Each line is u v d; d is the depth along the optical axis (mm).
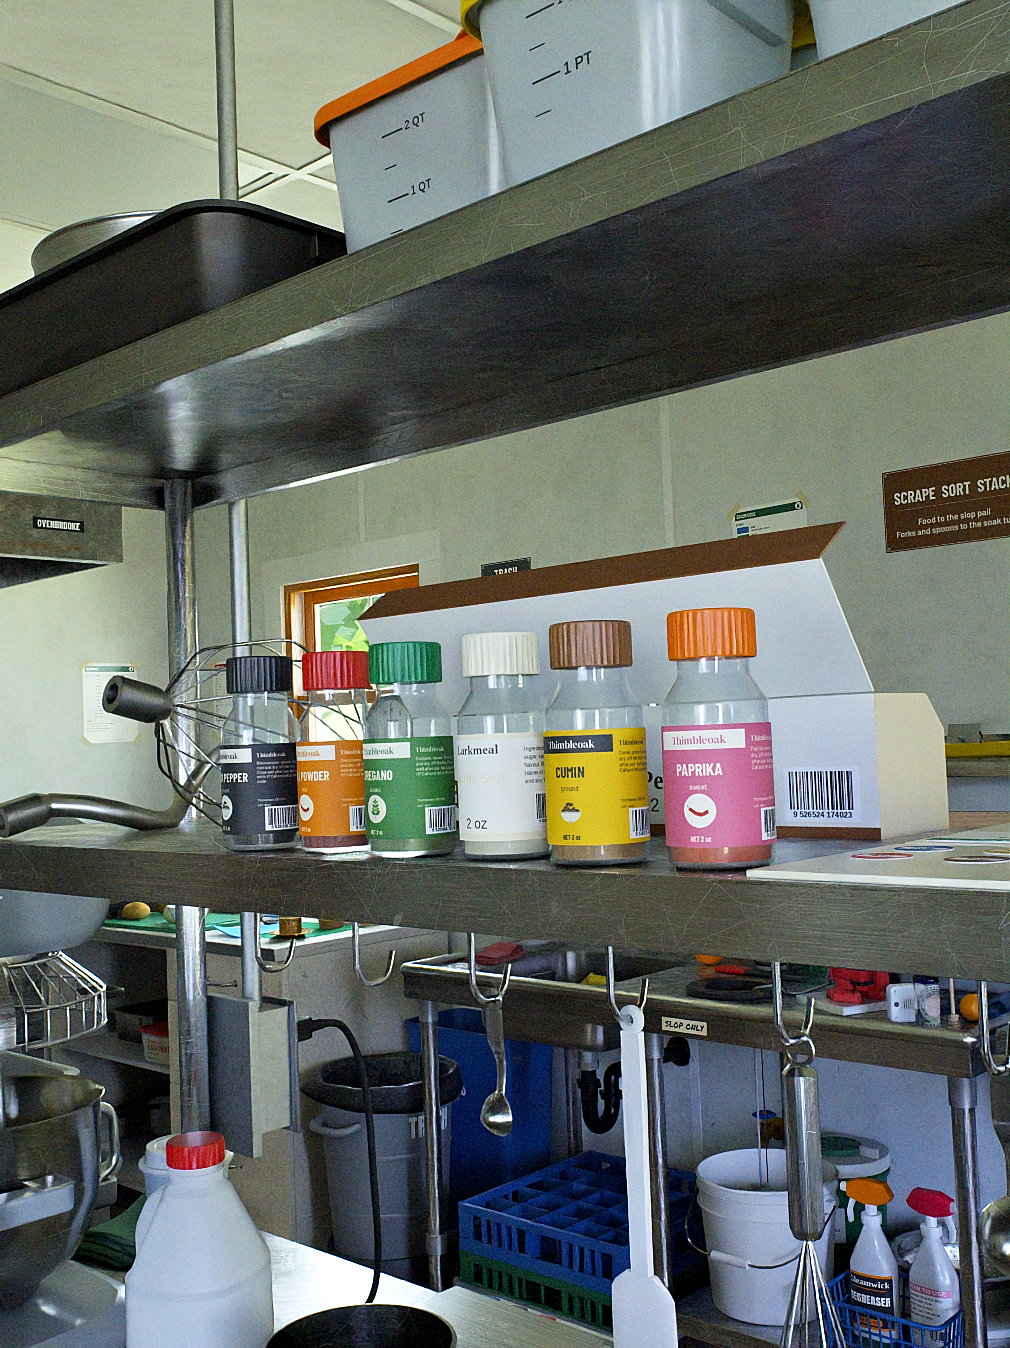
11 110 2427
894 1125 3145
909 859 534
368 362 861
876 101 480
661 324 805
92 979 1323
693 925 529
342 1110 3433
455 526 4140
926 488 3109
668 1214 2826
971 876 467
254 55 2260
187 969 1158
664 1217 2819
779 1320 2692
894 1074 3146
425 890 630
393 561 4300
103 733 4769
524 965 3431
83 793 4698
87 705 4730
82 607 4741
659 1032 2791
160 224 770
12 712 4526
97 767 4744
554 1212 3164
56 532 3648
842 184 607
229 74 1226
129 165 2674
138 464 1138
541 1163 3738
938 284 737
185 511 1181
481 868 606
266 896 711
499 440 4020
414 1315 977
